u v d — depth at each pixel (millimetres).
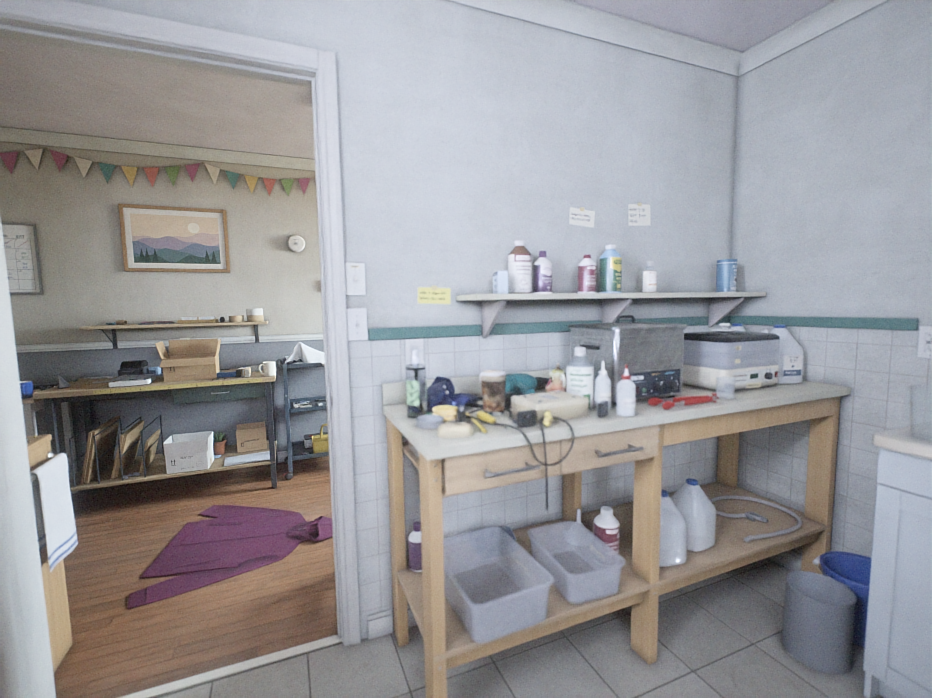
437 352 1683
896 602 1290
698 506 1661
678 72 2017
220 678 1498
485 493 1814
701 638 1636
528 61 1727
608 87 1879
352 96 1491
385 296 1590
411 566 1584
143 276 3146
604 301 1941
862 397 1762
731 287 2062
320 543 2344
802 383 1882
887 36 1633
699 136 2098
